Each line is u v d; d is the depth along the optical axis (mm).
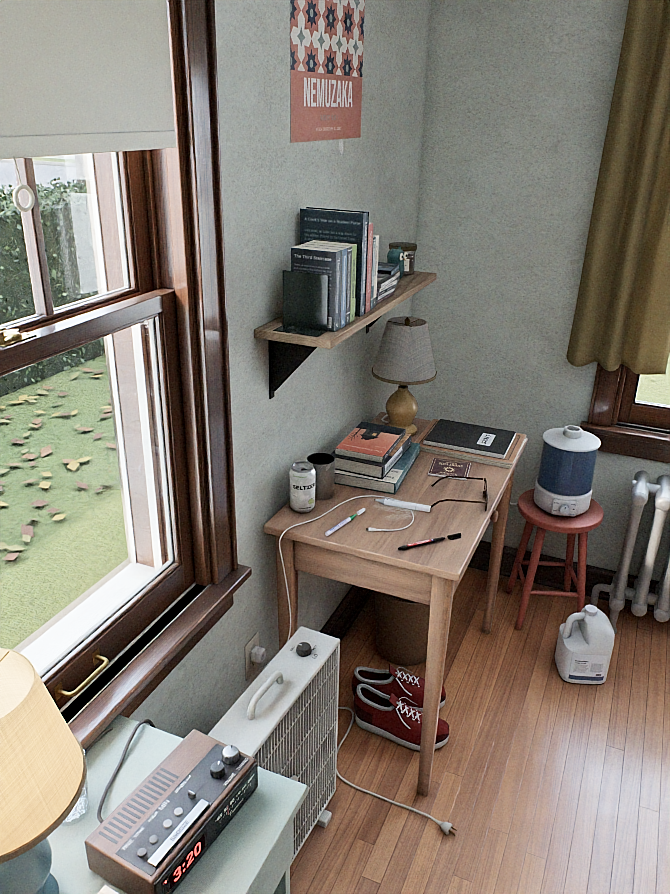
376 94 2074
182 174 1331
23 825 877
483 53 2342
